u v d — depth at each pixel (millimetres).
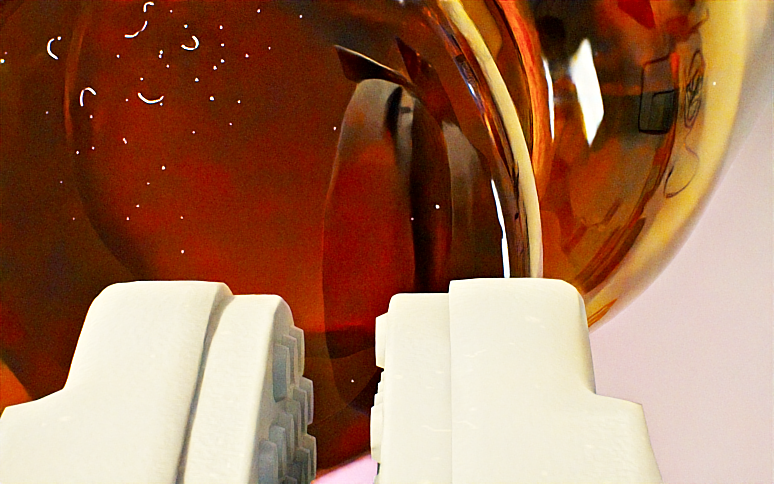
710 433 271
